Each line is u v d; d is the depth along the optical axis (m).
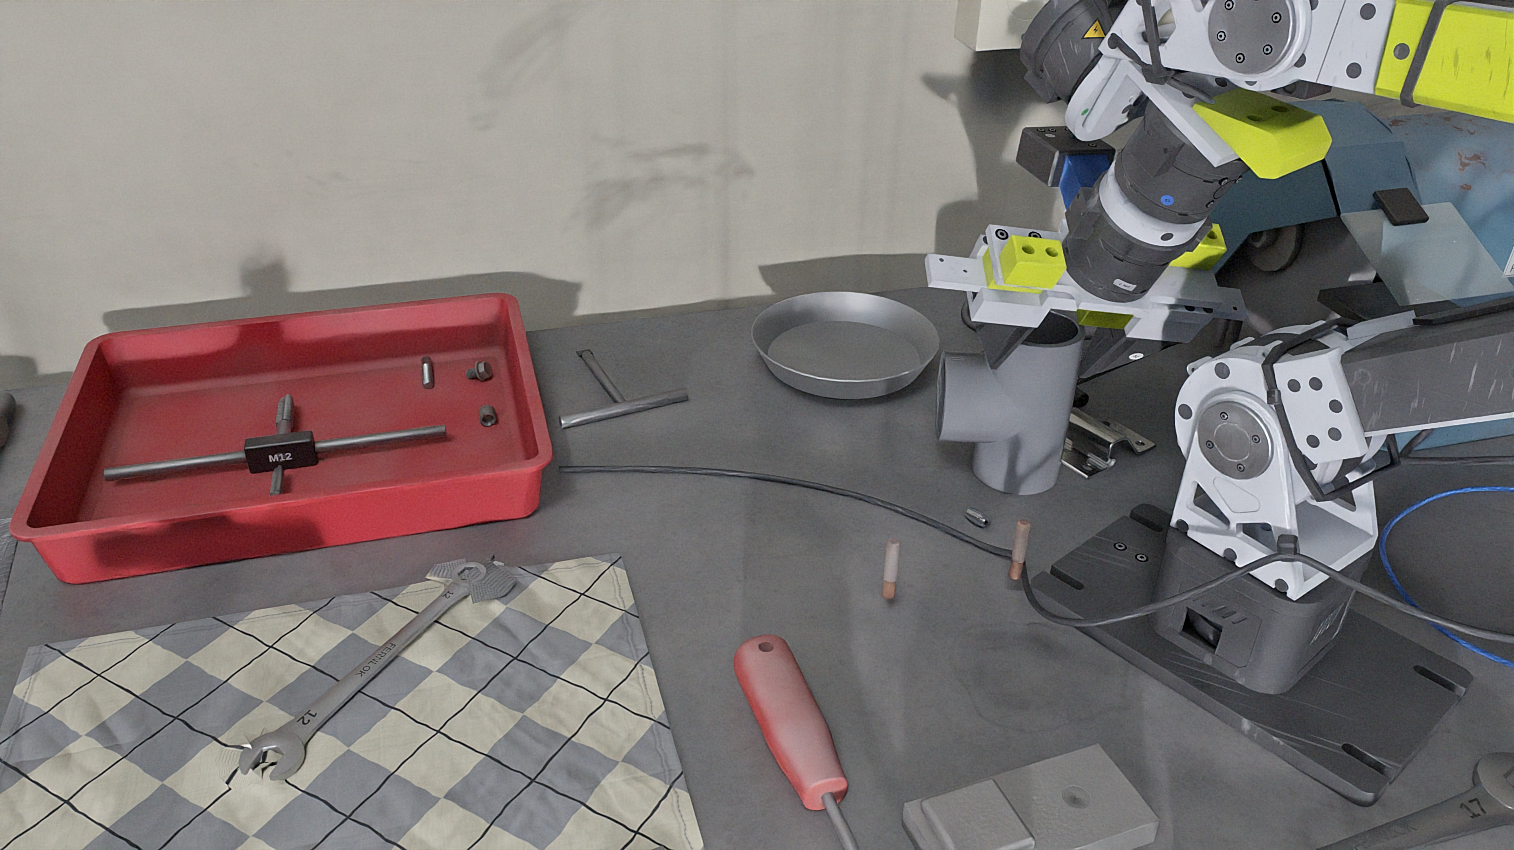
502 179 0.929
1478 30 0.443
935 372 0.932
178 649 0.654
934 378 0.924
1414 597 0.710
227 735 0.600
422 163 0.906
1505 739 0.614
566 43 0.888
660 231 0.990
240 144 0.862
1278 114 0.556
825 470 0.814
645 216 0.979
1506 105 0.443
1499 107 0.445
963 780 0.586
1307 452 0.556
